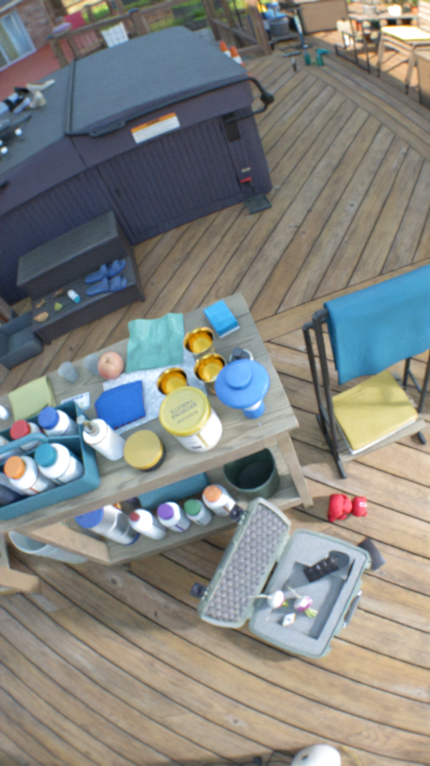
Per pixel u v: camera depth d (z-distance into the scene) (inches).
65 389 55.43
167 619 71.05
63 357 105.00
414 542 68.31
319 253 102.11
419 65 113.39
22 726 63.08
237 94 88.44
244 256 106.84
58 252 102.43
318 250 102.63
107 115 85.17
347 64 155.33
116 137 89.28
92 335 105.98
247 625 67.96
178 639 68.89
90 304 101.55
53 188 95.65
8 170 85.77
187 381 47.66
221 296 102.24
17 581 72.06
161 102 85.27
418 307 45.89
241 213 115.06
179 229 117.50
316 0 164.11
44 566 80.34
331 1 166.19
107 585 76.14
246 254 107.02
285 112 139.39
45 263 101.59
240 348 49.56
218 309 53.94
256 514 63.13
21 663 70.67
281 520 68.89
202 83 84.62
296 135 129.73
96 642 70.96
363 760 51.15
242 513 60.75
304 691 60.32
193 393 44.20
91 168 95.01
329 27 181.79
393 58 154.12
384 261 97.00
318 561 67.64
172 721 61.27
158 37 120.57
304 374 87.95
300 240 105.42
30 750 59.78
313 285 97.91
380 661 60.05
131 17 141.33
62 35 158.52
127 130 88.70
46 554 69.10
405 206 104.17
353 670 60.37
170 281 108.36
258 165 108.07
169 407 44.06
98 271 104.59
